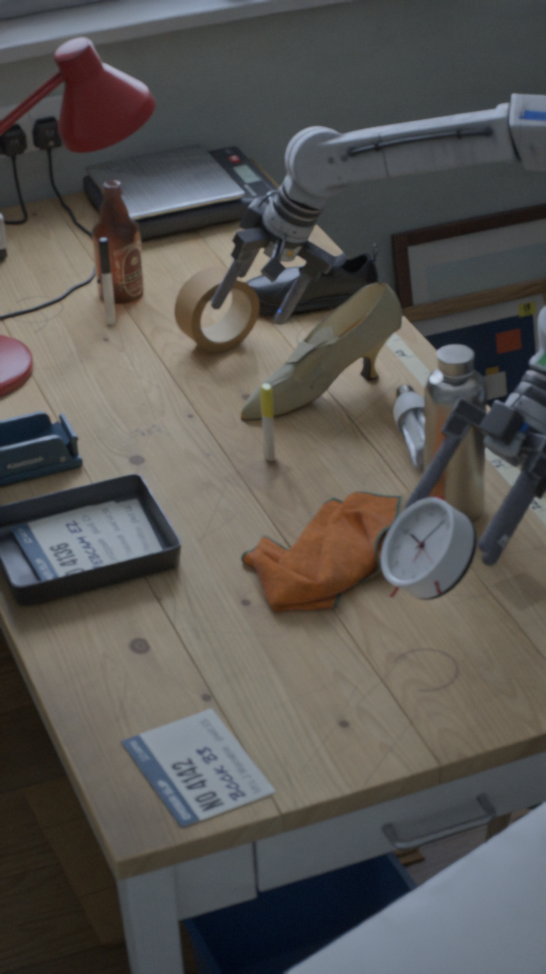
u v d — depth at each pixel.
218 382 2.571
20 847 2.890
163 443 2.448
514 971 1.520
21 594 2.152
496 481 2.349
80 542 2.257
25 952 2.703
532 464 1.954
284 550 2.235
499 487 2.338
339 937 2.708
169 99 3.094
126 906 1.898
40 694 2.039
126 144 3.107
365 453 2.413
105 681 2.055
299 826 1.891
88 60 2.420
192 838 1.848
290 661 2.073
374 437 2.443
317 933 2.690
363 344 2.499
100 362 2.627
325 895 2.660
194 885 1.908
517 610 2.133
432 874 2.816
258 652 2.088
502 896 1.594
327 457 2.408
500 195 3.439
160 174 3.015
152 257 2.887
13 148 2.994
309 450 2.423
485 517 2.286
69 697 2.034
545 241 3.497
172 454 2.426
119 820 1.872
